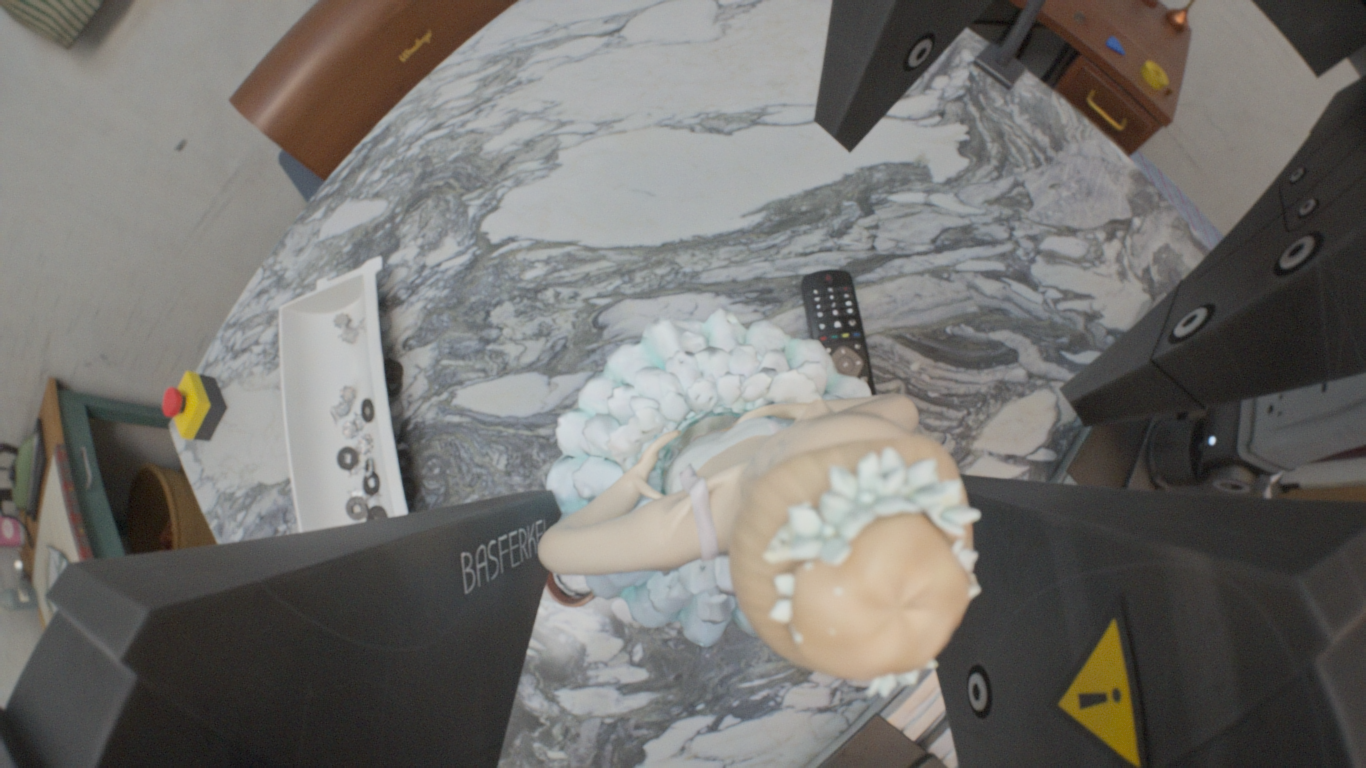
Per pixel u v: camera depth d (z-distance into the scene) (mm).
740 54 513
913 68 66
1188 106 623
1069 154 454
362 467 467
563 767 403
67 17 218
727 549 63
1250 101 465
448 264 501
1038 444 410
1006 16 852
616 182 496
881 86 66
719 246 473
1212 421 254
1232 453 221
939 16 56
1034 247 441
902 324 443
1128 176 442
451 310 491
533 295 484
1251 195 607
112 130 488
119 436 872
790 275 461
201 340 1027
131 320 776
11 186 306
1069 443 406
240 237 972
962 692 60
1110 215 437
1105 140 453
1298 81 320
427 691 53
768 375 99
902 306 446
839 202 469
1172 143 731
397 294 503
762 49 512
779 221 471
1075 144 456
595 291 478
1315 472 775
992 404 422
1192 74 558
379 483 458
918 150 471
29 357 502
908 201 463
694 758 395
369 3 580
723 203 480
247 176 883
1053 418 412
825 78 66
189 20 496
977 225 451
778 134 489
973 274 444
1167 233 425
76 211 498
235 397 512
